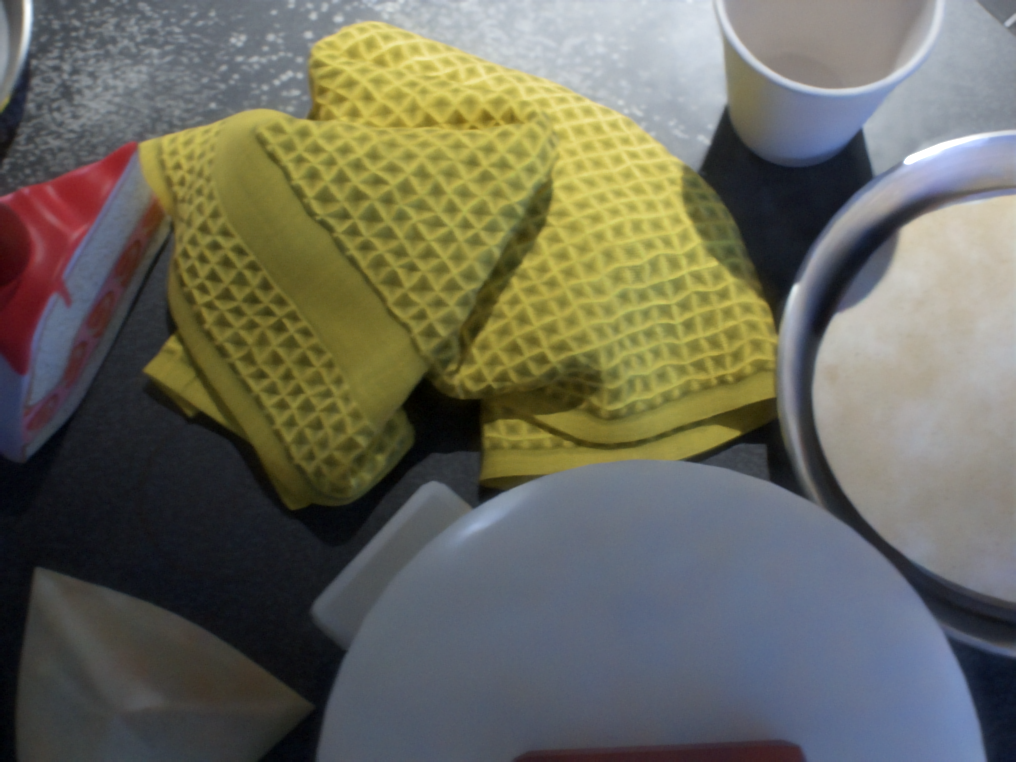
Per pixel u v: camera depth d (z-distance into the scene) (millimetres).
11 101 665
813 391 616
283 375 608
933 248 634
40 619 585
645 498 513
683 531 509
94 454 622
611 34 672
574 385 610
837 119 595
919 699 494
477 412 626
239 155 599
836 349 621
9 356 572
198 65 669
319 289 598
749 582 502
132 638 583
